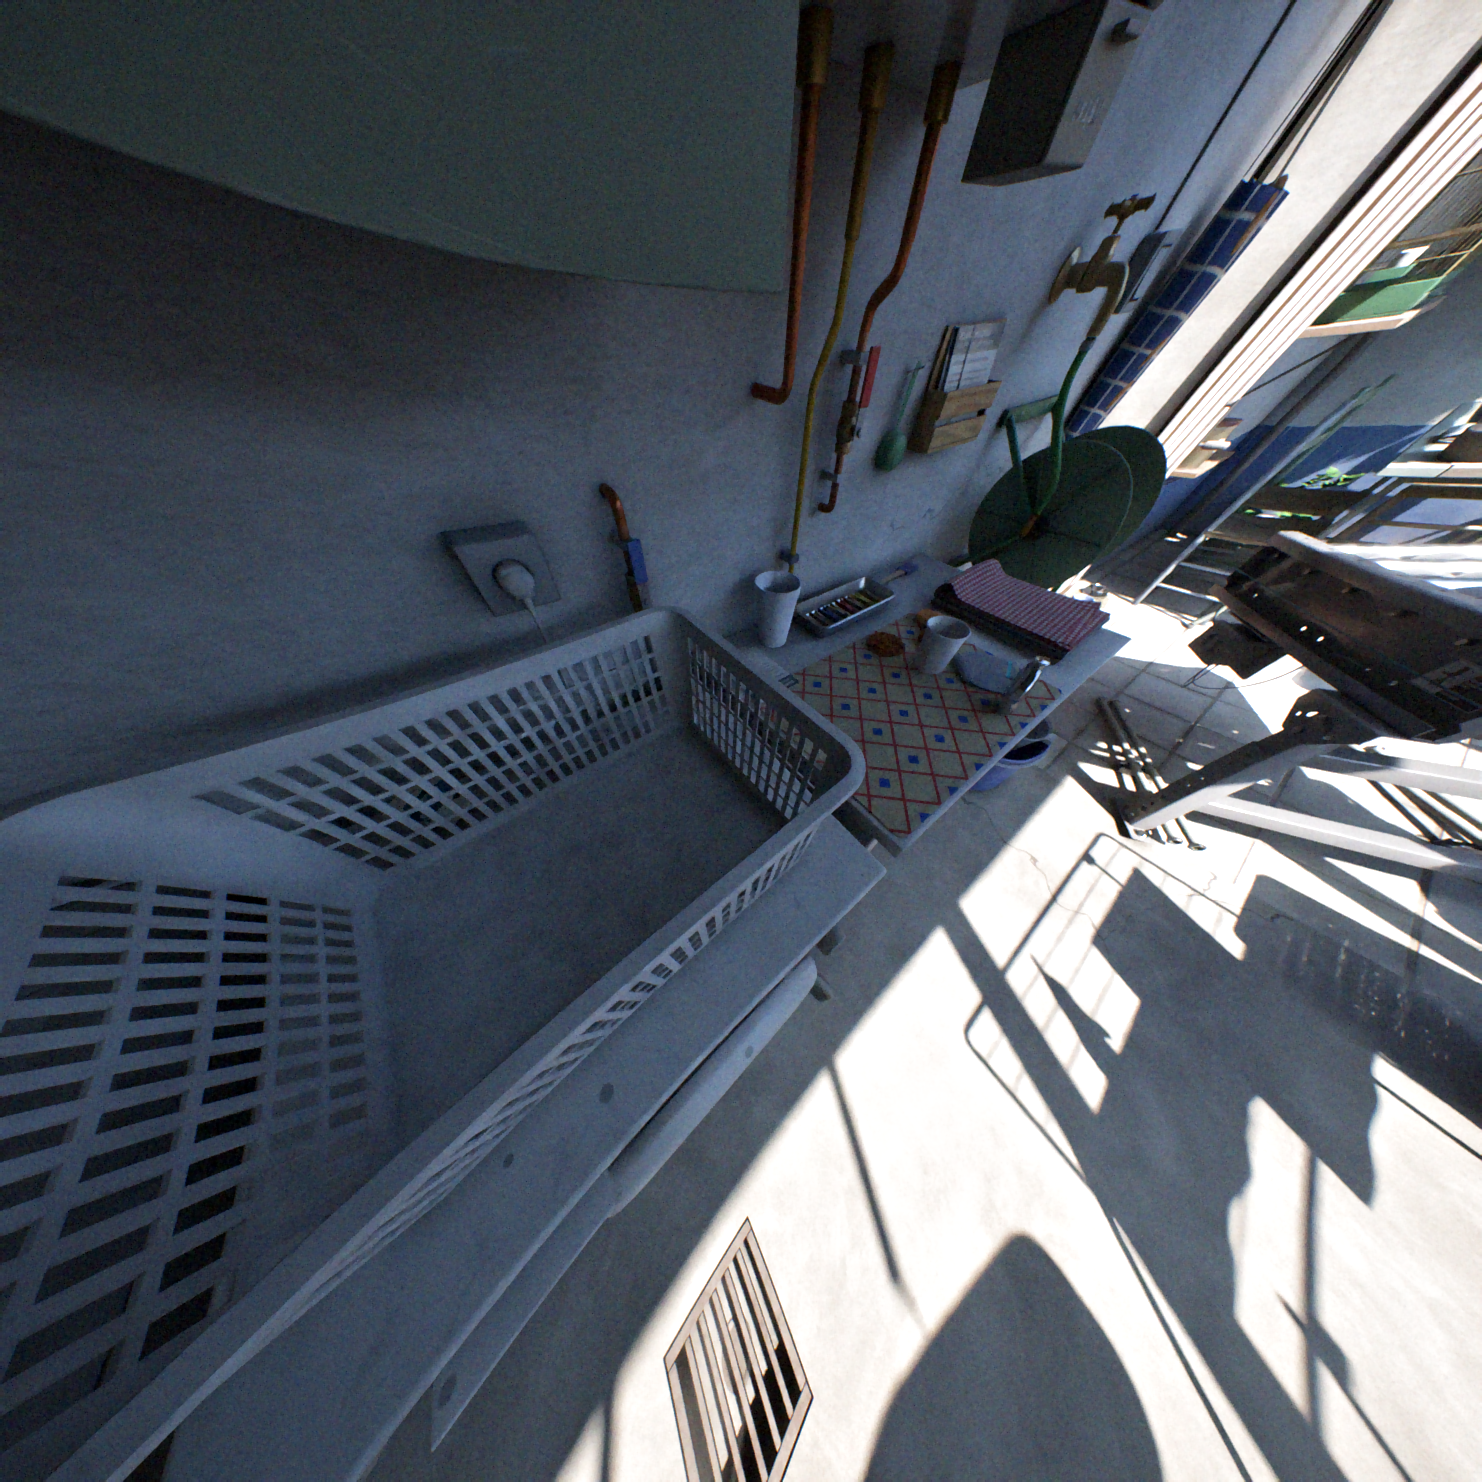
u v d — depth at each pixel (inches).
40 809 10.98
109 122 5.34
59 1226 8.51
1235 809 51.60
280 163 5.77
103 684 14.61
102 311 11.32
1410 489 100.17
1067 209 27.51
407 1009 14.88
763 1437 30.30
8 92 5.16
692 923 9.26
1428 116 53.77
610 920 16.92
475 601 18.57
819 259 19.29
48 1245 8.38
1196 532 132.05
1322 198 55.95
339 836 15.23
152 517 13.03
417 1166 6.89
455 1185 12.23
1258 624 53.11
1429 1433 32.92
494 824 19.51
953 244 23.45
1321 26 33.39
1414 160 52.87
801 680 27.75
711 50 7.30
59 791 11.19
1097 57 14.47
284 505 13.93
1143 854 56.49
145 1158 13.80
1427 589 42.37
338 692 17.80
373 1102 12.99
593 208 7.21
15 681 13.92
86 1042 9.68
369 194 6.10
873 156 18.67
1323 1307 34.77
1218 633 56.61
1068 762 67.19
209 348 12.01
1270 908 52.84
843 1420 29.59
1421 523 101.15
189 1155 9.79
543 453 16.77
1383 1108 42.01
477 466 15.81
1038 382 37.13
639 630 18.37
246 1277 9.67
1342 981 48.31
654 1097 13.52
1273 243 58.22
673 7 6.92
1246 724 74.96
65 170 10.58
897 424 28.16
